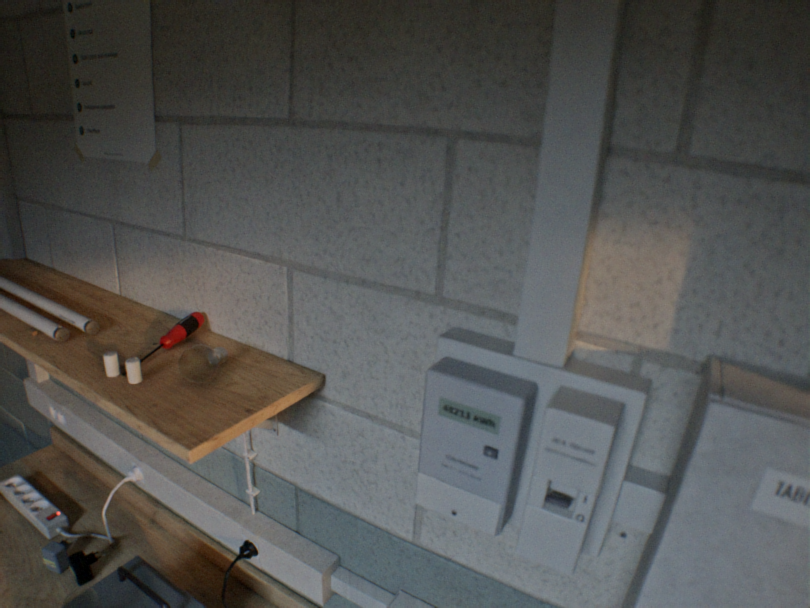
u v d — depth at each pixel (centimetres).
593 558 64.9
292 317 81.0
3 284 101.1
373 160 65.7
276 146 73.0
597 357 57.9
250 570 107.4
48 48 97.6
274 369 80.0
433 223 63.9
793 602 41.7
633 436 53.3
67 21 91.5
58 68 97.5
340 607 96.9
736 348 49.8
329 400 81.8
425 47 58.0
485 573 75.6
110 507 127.6
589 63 46.1
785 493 39.8
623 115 49.6
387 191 65.9
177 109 81.8
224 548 112.5
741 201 46.1
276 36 67.9
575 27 45.7
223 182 80.4
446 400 58.0
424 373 70.7
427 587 82.5
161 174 88.1
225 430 63.4
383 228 67.7
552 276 53.8
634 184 50.8
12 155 117.9
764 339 48.2
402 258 67.5
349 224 70.2
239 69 72.8
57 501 127.0
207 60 75.6
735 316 49.1
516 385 56.1
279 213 76.1
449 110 58.7
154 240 94.4
